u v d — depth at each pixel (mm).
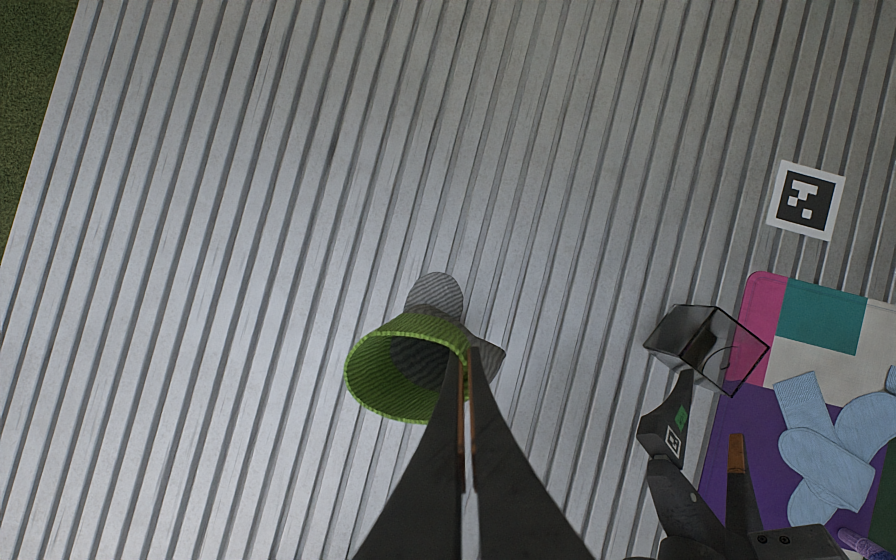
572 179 473
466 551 446
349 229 456
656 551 451
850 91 467
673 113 464
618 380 466
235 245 454
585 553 58
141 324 451
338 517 446
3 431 445
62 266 452
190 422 448
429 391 172
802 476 450
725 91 465
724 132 464
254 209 456
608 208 460
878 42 469
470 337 176
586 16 479
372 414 450
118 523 444
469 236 457
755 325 455
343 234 456
